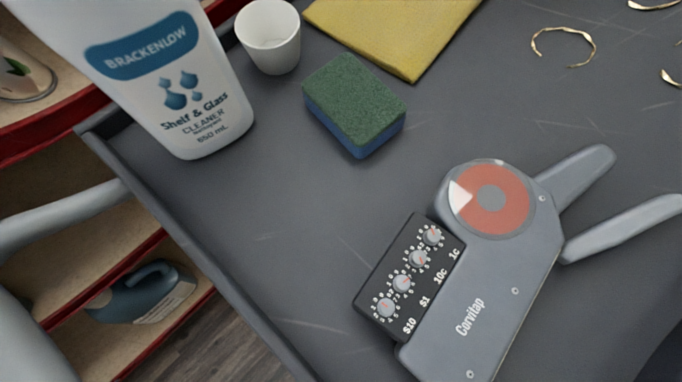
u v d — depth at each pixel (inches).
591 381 11.21
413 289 10.63
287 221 13.29
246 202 13.61
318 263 12.69
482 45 15.86
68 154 31.77
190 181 14.00
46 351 10.70
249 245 13.01
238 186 13.86
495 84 15.12
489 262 11.03
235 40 16.12
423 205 13.33
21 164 31.50
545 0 16.58
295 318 12.06
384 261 10.89
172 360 43.10
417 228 11.24
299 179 13.88
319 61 15.88
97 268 28.14
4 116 17.09
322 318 12.03
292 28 15.37
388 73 15.52
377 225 13.11
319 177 13.88
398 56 15.10
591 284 12.16
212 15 19.82
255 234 13.15
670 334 11.58
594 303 11.95
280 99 15.23
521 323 10.73
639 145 13.88
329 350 11.68
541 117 14.48
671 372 10.70
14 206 30.19
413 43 15.15
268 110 15.06
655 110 14.37
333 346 11.72
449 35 15.46
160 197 13.81
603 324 11.73
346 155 14.19
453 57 15.69
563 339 11.59
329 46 16.15
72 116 18.07
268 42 16.19
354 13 16.30
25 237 12.47
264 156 14.29
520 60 15.50
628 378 11.26
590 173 12.24
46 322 27.01
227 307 44.99
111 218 29.55
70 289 27.67
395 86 15.27
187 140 12.85
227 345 43.44
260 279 12.56
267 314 12.14
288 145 14.43
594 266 12.36
